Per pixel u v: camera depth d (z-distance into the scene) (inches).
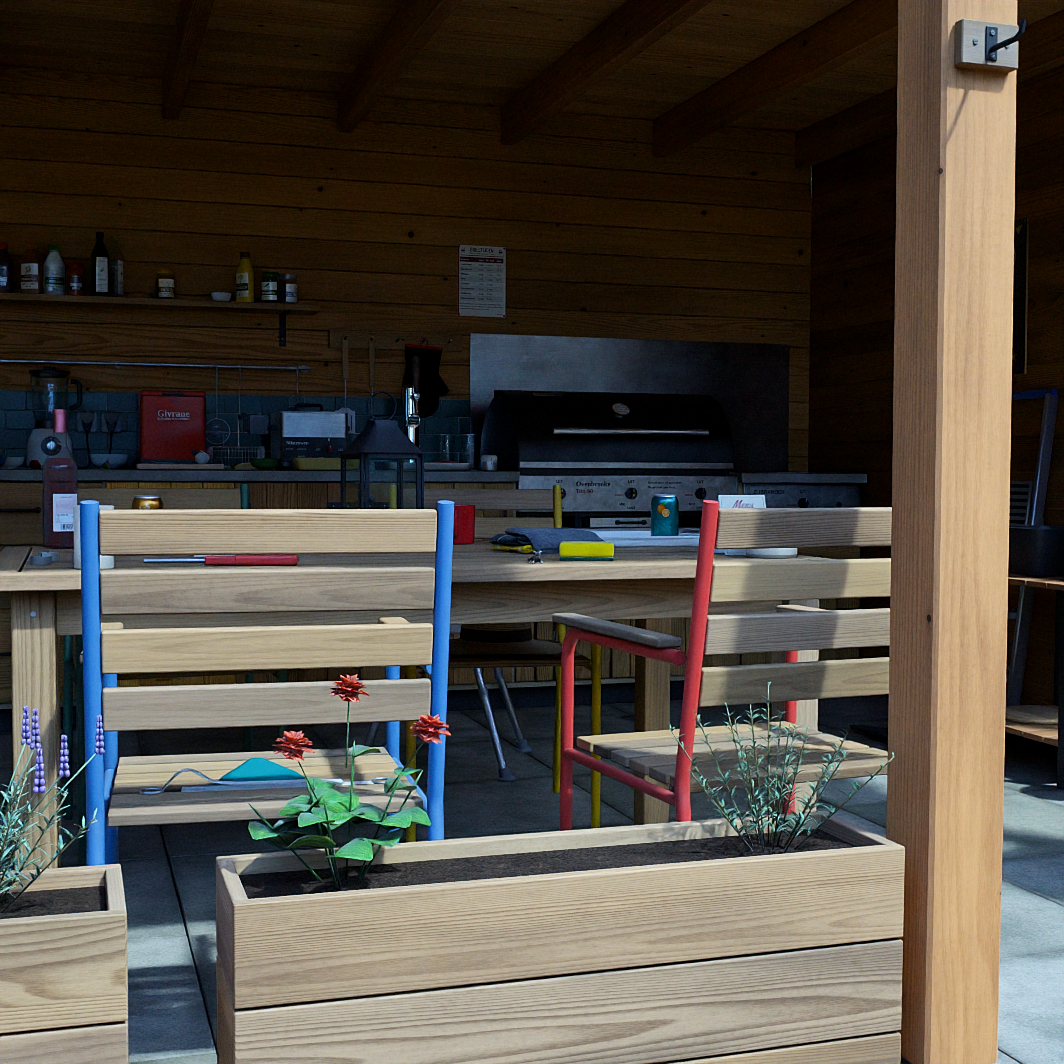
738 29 196.14
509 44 203.80
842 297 246.91
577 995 71.33
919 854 78.34
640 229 247.22
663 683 139.96
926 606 77.57
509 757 182.22
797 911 74.93
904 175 79.26
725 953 73.75
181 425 210.27
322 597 76.99
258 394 228.46
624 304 246.87
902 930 76.95
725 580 83.59
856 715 214.74
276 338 228.97
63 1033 63.83
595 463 219.90
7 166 215.59
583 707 220.84
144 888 124.25
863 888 76.09
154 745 188.51
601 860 76.85
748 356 254.19
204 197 224.64
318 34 199.44
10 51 207.77
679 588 109.33
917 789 78.50
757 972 74.36
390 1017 68.42
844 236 246.08
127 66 215.58
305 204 229.51
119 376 221.82
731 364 253.24
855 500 232.99
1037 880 128.03
